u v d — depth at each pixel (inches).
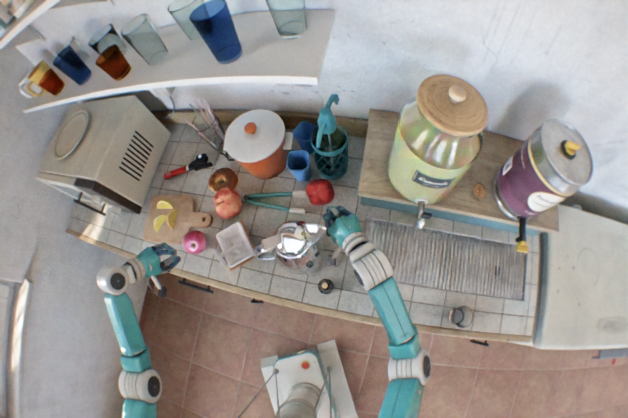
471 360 51.88
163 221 35.64
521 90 18.97
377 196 26.57
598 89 13.26
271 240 24.17
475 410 47.47
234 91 32.44
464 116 15.29
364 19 18.77
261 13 19.82
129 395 21.38
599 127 16.68
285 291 30.76
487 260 27.12
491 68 18.50
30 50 25.00
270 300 30.72
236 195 32.79
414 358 22.14
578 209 27.35
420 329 26.62
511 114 22.39
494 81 19.67
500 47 16.05
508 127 24.33
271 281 31.39
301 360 51.60
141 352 23.55
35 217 35.75
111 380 55.92
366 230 31.08
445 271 27.92
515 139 25.10
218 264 33.19
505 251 26.86
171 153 39.92
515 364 48.40
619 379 34.14
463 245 28.27
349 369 57.53
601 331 20.73
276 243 23.82
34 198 35.09
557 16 10.49
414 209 29.20
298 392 44.68
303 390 45.76
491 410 46.28
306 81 16.83
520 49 15.16
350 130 33.78
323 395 48.58
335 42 22.05
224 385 61.27
